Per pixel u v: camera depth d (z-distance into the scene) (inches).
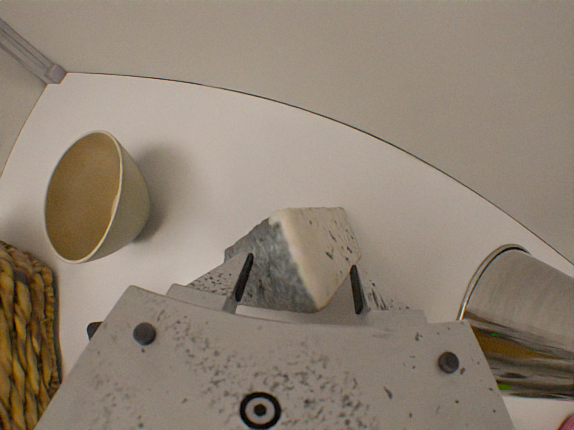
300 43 4.53
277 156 7.20
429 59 3.47
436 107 4.71
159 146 7.16
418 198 7.17
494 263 6.49
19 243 6.13
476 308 5.97
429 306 6.57
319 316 6.45
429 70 3.75
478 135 4.69
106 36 4.95
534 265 5.15
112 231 4.06
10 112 6.01
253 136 7.30
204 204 6.88
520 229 7.20
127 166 4.42
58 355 5.41
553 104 2.35
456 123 4.81
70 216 4.86
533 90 2.47
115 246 4.56
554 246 6.90
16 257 4.79
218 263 6.60
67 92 7.66
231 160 7.14
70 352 5.54
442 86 3.97
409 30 3.05
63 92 7.67
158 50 5.75
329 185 7.11
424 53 3.40
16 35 3.91
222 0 3.53
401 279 6.70
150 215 6.75
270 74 6.14
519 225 7.23
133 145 7.15
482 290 6.14
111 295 6.19
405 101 5.12
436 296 6.63
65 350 5.52
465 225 7.09
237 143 7.24
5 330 3.04
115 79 7.75
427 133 5.90
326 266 3.55
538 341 3.45
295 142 7.31
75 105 7.49
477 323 5.66
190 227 6.74
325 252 3.76
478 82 3.26
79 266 6.26
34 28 3.88
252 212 6.89
